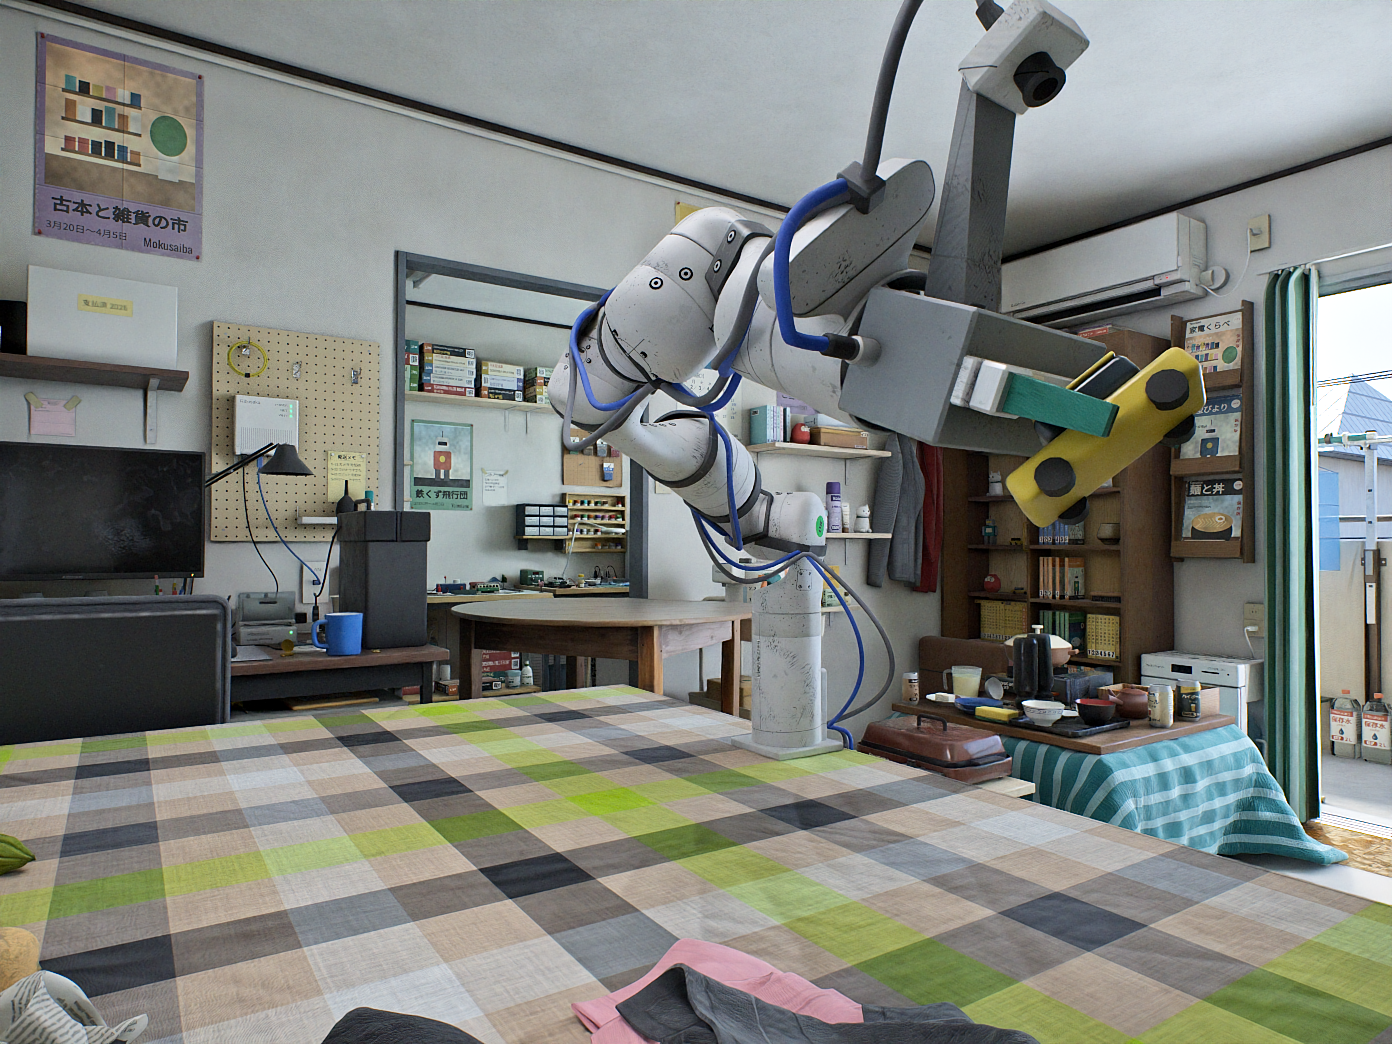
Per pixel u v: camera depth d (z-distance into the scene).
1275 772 3.084
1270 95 2.650
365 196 2.623
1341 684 4.208
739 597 3.001
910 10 0.326
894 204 0.362
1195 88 2.611
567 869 0.726
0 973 0.491
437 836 0.806
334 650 1.966
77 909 0.644
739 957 0.528
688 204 3.282
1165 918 0.635
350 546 2.215
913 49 2.410
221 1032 0.484
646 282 0.488
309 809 0.886
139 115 2.299
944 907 0.653
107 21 2.257
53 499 2.029
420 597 2.153
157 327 2.169
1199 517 3.372
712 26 2.306
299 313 2.516
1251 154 3.051
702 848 0.777
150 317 2.161
